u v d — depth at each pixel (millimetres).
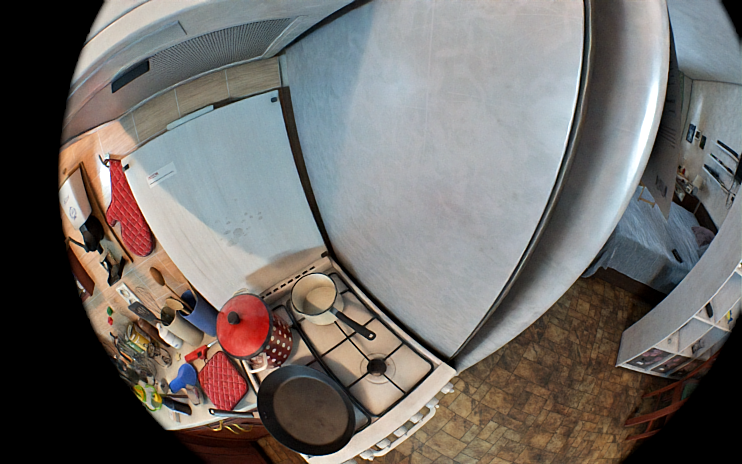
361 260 493
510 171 140
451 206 196
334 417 220
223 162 363
